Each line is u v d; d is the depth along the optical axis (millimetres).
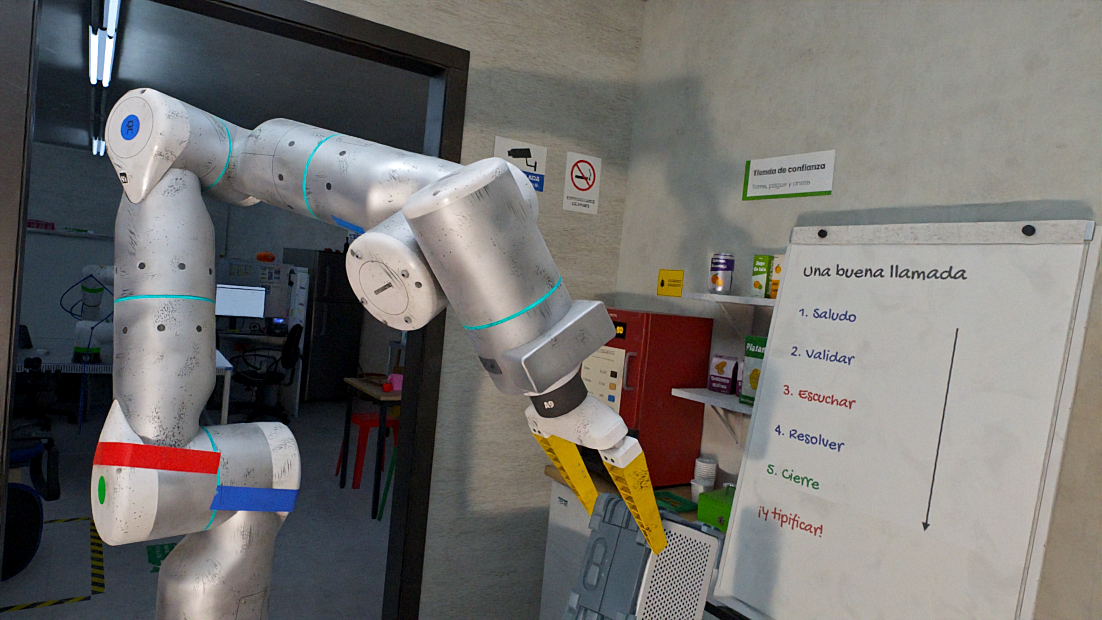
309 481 4705
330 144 761
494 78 2199
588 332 588
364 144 760
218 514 776
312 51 3452
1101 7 1355
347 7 1930
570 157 2381
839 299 1458
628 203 2513
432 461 2172
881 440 1321
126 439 729
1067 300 1123
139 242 767
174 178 785
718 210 2150
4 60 1520
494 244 554
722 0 2191
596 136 2437
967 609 1144
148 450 725
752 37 2080
